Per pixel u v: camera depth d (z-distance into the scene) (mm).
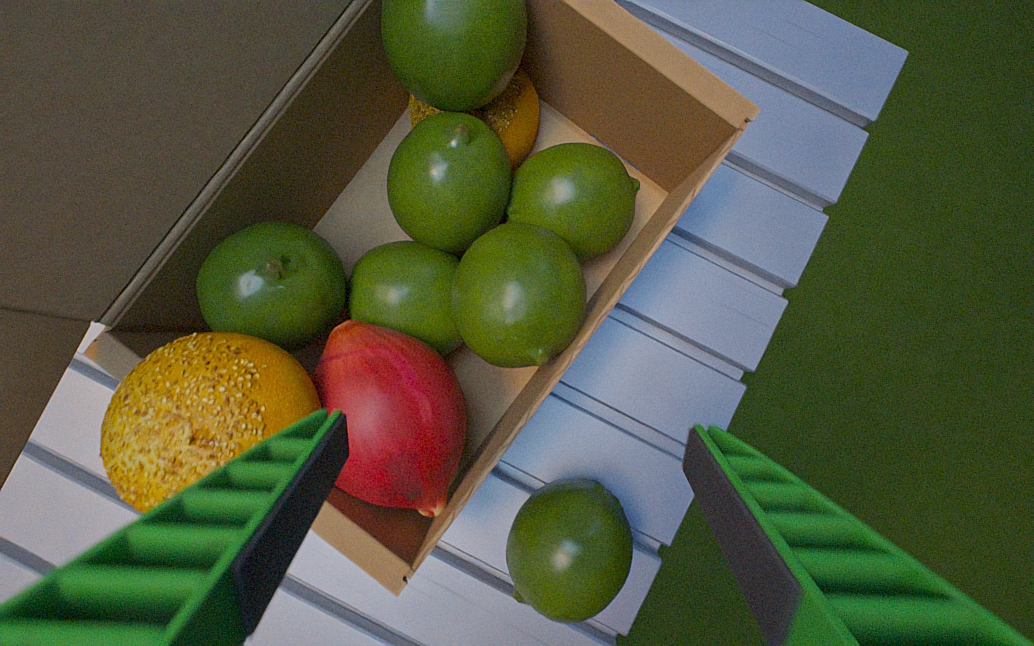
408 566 191
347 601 280
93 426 284
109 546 69
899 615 63
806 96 302
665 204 260
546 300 195
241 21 169
